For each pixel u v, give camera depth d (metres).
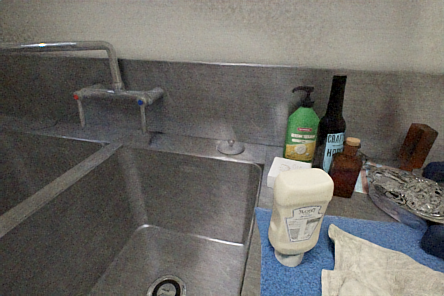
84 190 0.547
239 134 0.680
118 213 0.680
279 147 0.665
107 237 0.643
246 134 0.675
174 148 0.655
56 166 0.784
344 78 0.430
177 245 0.728
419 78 0.507
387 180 0.442
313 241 0.319
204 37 0.596
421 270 0.294
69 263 0.526
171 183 0.690
